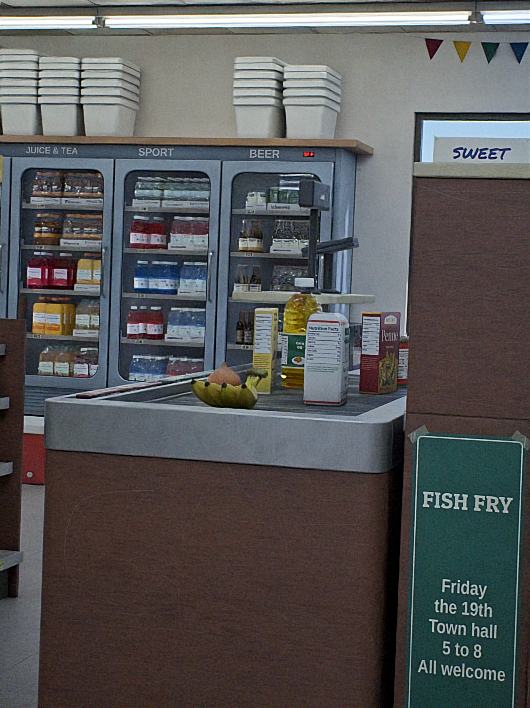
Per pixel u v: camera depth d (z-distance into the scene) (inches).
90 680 97.97
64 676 98.48
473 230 92.02
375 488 92.29
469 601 93.01
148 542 96.42
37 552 218.29
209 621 95.46
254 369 109.73
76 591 98.00
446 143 378.26
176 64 393.86
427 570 93.68
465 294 92.32
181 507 95.68
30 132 386.07
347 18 340.21
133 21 354.87
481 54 371.18
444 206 92.46
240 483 94.49
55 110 382.73
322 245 171.65
